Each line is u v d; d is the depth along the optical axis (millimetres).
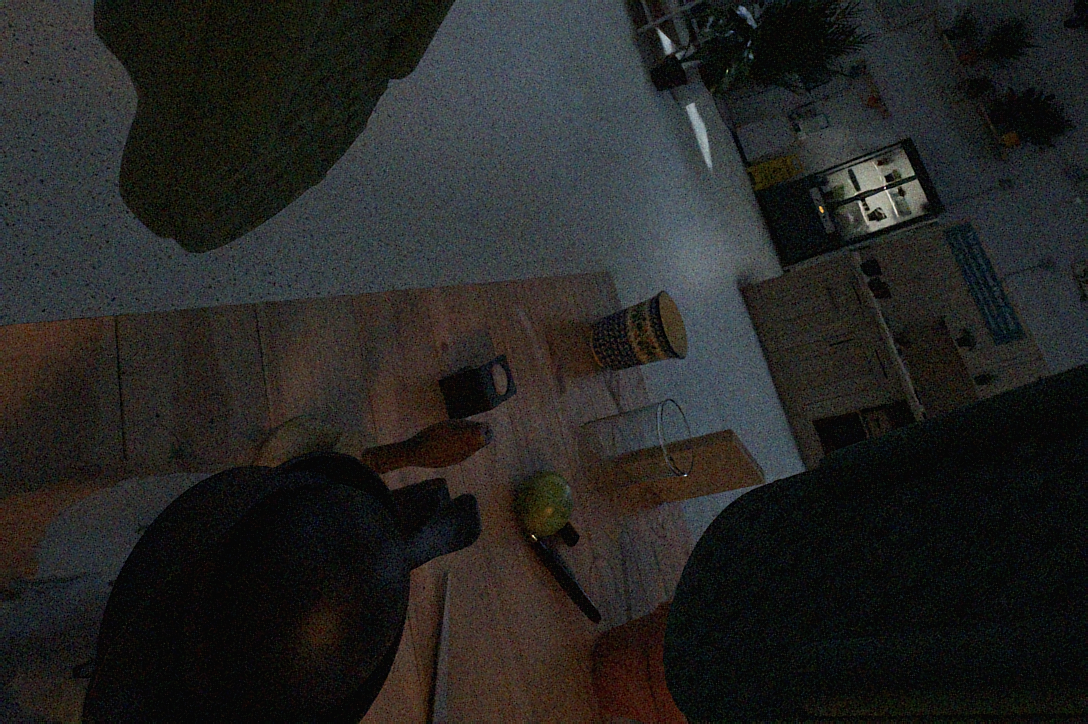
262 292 1302
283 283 1354
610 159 3438
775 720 60
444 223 1928
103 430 342
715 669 70
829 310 4486
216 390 402
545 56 3194
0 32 1066
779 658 64
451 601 495
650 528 802
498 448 612
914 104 6891
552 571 597
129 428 353
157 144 58
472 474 568
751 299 4799
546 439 685
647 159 4039
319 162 82
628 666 581
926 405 4597
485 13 2772
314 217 1498
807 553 72
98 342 356
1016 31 6496
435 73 2219
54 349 337
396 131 1899
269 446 411
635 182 3654
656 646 572
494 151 2368
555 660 568
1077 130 6209
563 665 574
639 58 4896
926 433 67
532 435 666
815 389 4451
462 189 2085
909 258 4785
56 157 1066
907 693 50
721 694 66
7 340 321
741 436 3540
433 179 1967
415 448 379
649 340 803
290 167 74
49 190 1038
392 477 492
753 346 4518
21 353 324
